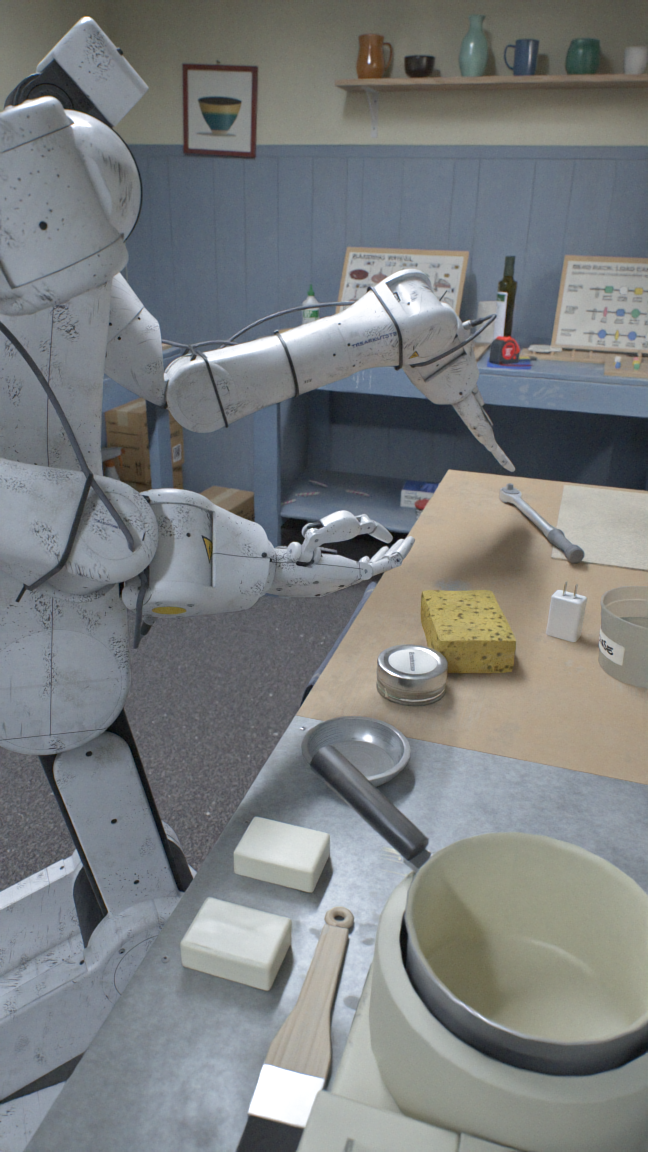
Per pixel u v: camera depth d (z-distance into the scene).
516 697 0.882
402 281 1.073
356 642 0.985
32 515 0.607
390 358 1.072
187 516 0.691
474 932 0.545
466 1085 0.399
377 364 1.078
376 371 2.615
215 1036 0.520
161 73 3.144
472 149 2.929
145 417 3.293
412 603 1.083
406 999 0.432
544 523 1.299
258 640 2.803
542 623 1.038
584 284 2.833
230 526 0.717
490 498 1.471
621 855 0.671
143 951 0.995
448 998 0.417
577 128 2.809
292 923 0.602
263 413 2.829
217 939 0.559
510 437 3.286
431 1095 0.418
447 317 1.048
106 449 2.771
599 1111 0.387
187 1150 0.457
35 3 2.743
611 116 2.766
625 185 2.832
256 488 2.950
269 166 3.158
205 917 0.576
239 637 2.819
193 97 3.134
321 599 3.098
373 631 1.010
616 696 0.888
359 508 3.069
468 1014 0.409
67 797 0.908
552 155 2.862
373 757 0.779
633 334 2.773
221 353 1.023
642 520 1.374
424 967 0.426
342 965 0.570
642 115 2.739
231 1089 0.489
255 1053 0.510
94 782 0.914
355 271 3.050
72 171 0.500
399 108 2.947
